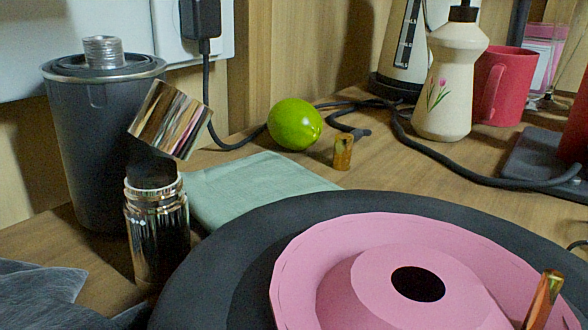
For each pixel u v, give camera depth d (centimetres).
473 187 39.9
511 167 41.7
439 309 16.9
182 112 21.7
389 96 65.9
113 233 30.7
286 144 44.3
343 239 22.8
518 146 47.0
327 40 70.9
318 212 26.5
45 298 21.8
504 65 53.1
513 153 45.1
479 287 18.2
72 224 31.6
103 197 27.8
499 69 51.5
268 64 52.7
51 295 22.3
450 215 26.5
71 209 33.5
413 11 61.3
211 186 36.9
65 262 27.6
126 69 25.6
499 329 16.8
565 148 43.4
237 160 42.8
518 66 52.9
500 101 55.1
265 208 26.3
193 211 31.2
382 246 20.6
